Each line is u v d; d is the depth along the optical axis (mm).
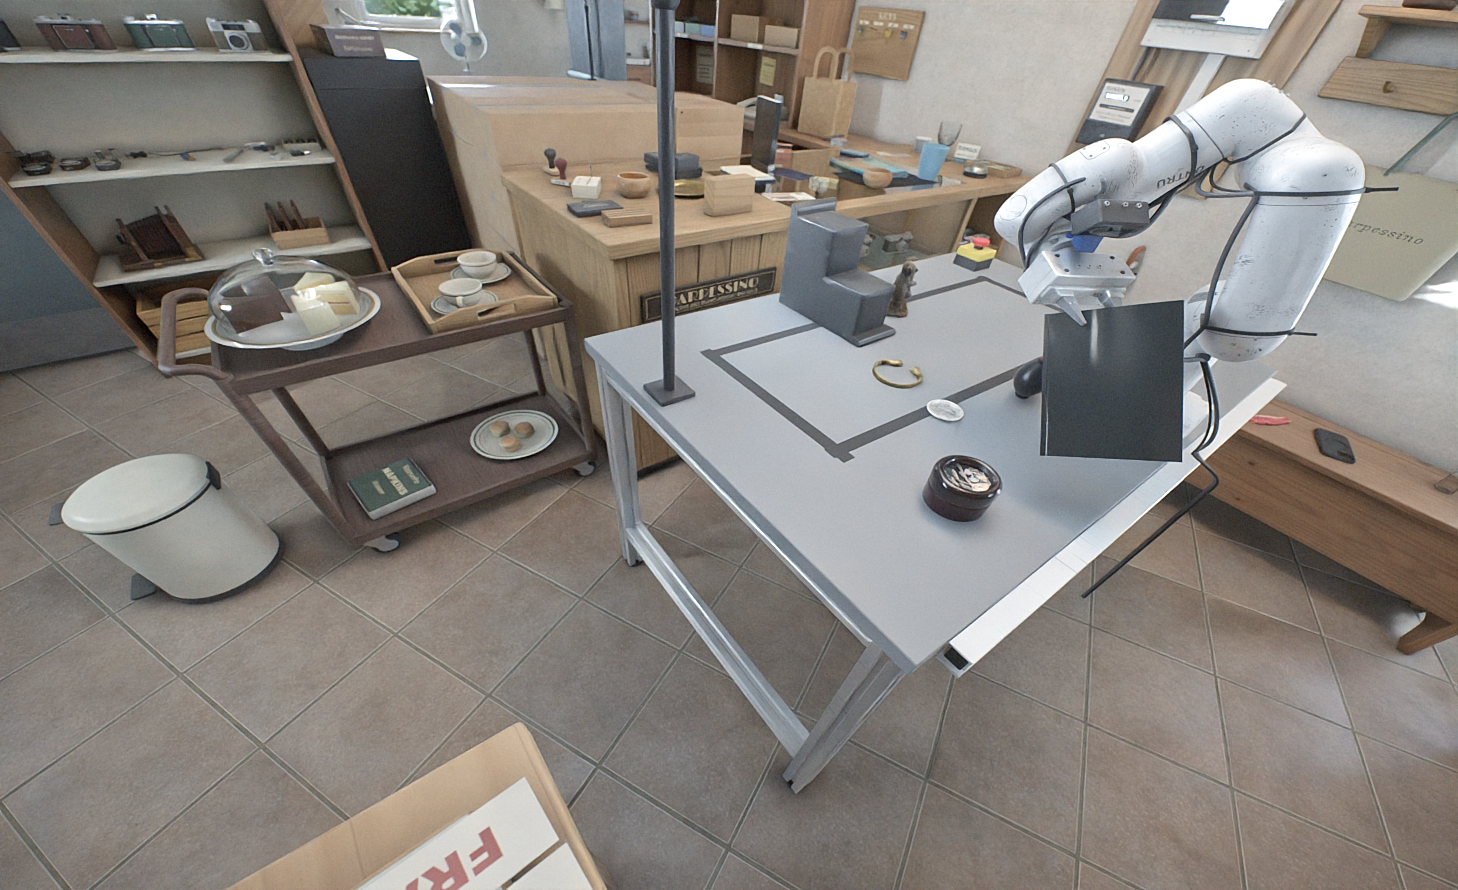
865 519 658
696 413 800
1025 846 1032
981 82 1991
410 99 2131
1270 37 1359
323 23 2150
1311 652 1425
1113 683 1315
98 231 1803
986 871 995
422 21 4398
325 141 1891
